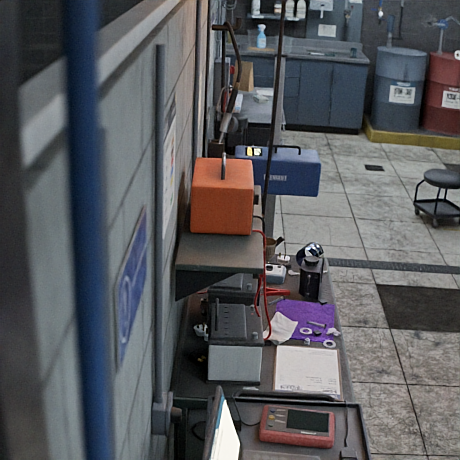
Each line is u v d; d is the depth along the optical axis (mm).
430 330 4464
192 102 2720
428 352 4232
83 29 462
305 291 2940
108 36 1200
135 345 1453
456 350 4259
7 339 564
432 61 7903
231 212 2275
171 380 2468
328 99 8076
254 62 7923
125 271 1213
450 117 8008
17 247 577
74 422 890
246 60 7917
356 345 4279
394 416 3686
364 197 6478
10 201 549
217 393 1868
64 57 475
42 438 690
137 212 1368
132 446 1485
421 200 6170
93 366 590
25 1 8283
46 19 8386
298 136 8139
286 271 3151
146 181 1474
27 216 599
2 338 551
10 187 546
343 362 2542
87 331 573
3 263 543
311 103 8112
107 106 981
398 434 3557
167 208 1923
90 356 585
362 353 4204
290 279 3086
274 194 4312
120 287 1169
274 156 4255
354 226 5869
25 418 627
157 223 1617
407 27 8190
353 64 7858
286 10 8048
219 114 5285
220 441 1787
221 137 3786
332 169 7139
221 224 2296
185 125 2438
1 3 479
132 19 1415
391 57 7776
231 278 2684
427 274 5148
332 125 8222
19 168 565
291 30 8314
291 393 2272
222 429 1827
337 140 8075
